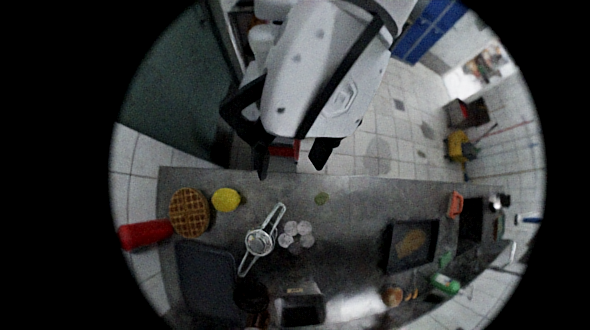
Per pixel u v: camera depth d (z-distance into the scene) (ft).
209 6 1.182
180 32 1.017
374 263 1.632
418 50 5.367
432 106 6.515
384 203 1.758
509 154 3.823
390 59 6.292
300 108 0.307
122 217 0.606
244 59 2.972
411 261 1.753
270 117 0.289
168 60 1.060
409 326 1.186
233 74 3.206
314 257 1.486
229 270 1.230
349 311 1.469
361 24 0.200
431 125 6.208
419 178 5.510
